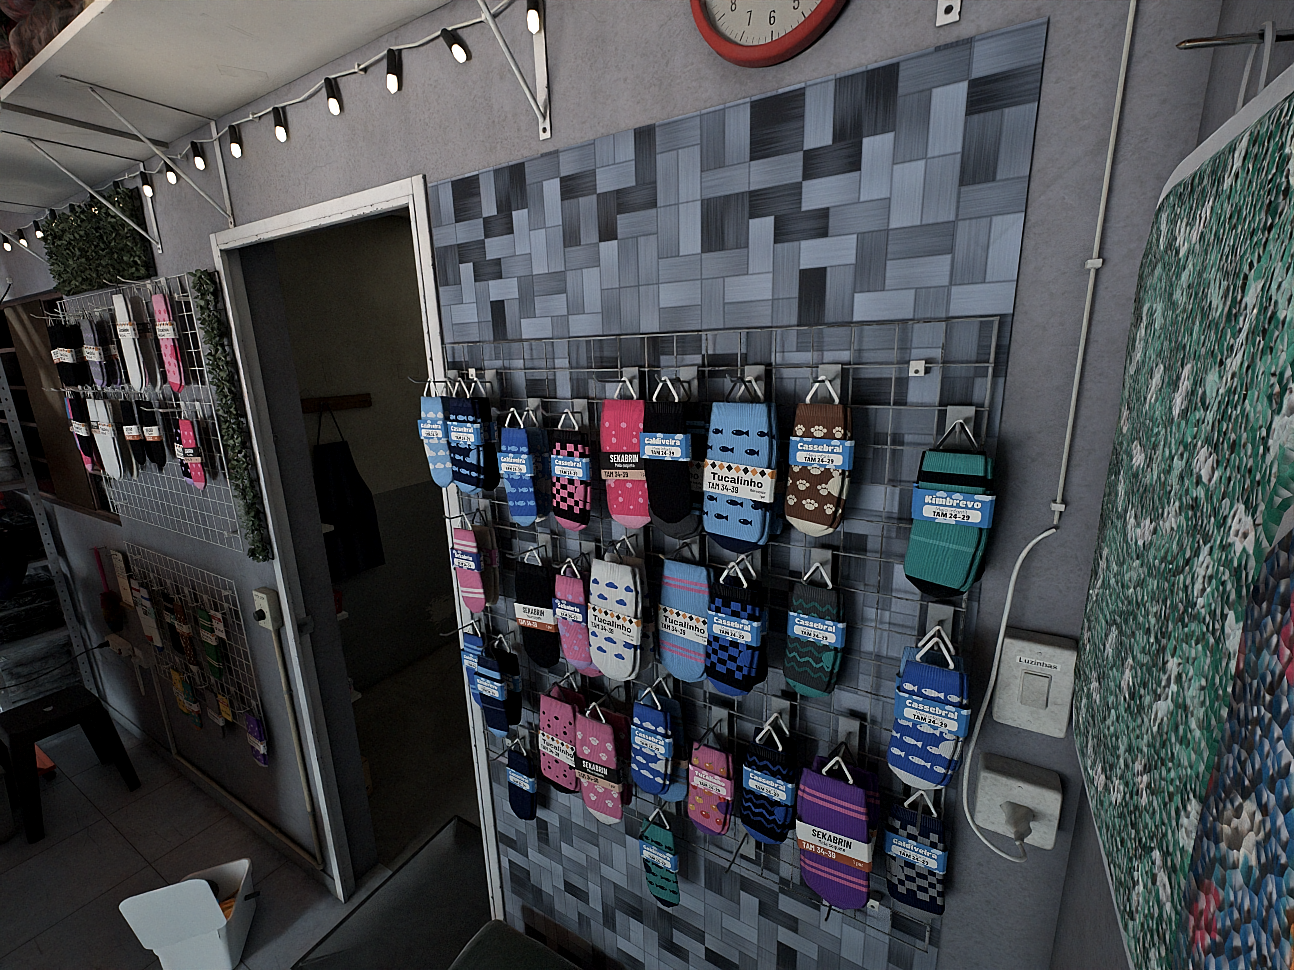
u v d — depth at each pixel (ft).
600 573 2.859
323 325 9.052
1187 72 1.695
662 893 3.301
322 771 5.889
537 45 2.780
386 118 3.427
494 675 3.484
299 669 5.586
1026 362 2.050
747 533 2.454
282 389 5.337
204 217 4.749
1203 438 1.042
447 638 11.901
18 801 7.846
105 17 3.048
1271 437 0.816
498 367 3.370
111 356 5.755
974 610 2.303
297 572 5.516
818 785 2.471
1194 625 0.995
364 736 9.048
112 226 5.483
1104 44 1.773
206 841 7.149
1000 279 2.024
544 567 3.235
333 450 9.258
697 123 2.458
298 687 5.701
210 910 5.286
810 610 2.506
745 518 2.440
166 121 4.357
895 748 2.253
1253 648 0.659
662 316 2.742
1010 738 2.352
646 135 2.588
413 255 10.356
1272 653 0.620
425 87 3.219
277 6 2.997
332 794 6.056
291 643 5.569
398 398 10.357
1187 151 1.730
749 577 2.720
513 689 3.596
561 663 3.640
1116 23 1.750
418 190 3.383
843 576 2.555
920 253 2.133
